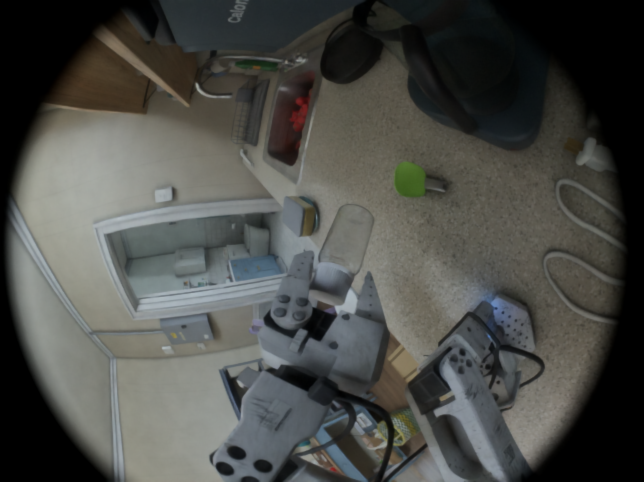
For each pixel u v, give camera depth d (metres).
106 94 0.160
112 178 0.663
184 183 1.030
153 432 0.735
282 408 0.054
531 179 0.088
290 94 0.601
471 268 0.174
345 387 0.082
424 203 0.221
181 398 1.349
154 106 0.606
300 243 2.640
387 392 1.460
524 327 0.094
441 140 0.178
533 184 0.087
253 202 1.332
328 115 0.356
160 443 0.666
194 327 1.592
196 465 0.653
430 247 0.222
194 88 0.693
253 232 3.472
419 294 0.242
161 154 0.832
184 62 0.287
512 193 0.115
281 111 0.635
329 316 0.112
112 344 1.134
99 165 0.535
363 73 0.240
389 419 0.080
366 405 0.074
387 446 0.070
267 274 2.997
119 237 2.351
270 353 0.091
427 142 0.196
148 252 3.032
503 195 0.126
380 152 0.267
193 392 1.495
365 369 0.079
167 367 1.605
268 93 0.668
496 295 0.141
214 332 1.890
